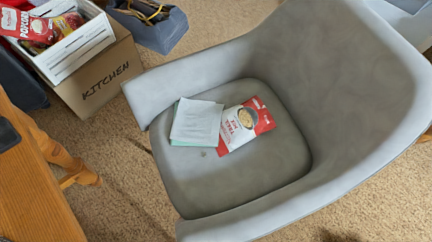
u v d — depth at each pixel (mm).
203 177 759
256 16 1721
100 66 1234
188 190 744
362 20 595
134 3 1527
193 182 754
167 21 1499
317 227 1149
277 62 841
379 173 1254
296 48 761
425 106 524
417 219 1167
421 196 1209
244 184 750
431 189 1224
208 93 889
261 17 1717
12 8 1016
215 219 632
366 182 1235
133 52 1337
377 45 576
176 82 818
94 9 1117
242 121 789
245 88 896
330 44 663
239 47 837
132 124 1377
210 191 742
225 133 798
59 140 1339
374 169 608
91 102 1337
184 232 592
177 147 802
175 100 866
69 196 1214
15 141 512
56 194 478
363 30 596
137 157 1296
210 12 1740
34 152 513
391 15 1396
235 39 848
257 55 856
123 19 1546
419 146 1315
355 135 640
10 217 460
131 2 1620
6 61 1096
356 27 607
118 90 1434
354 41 614
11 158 507
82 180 1072
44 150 809
